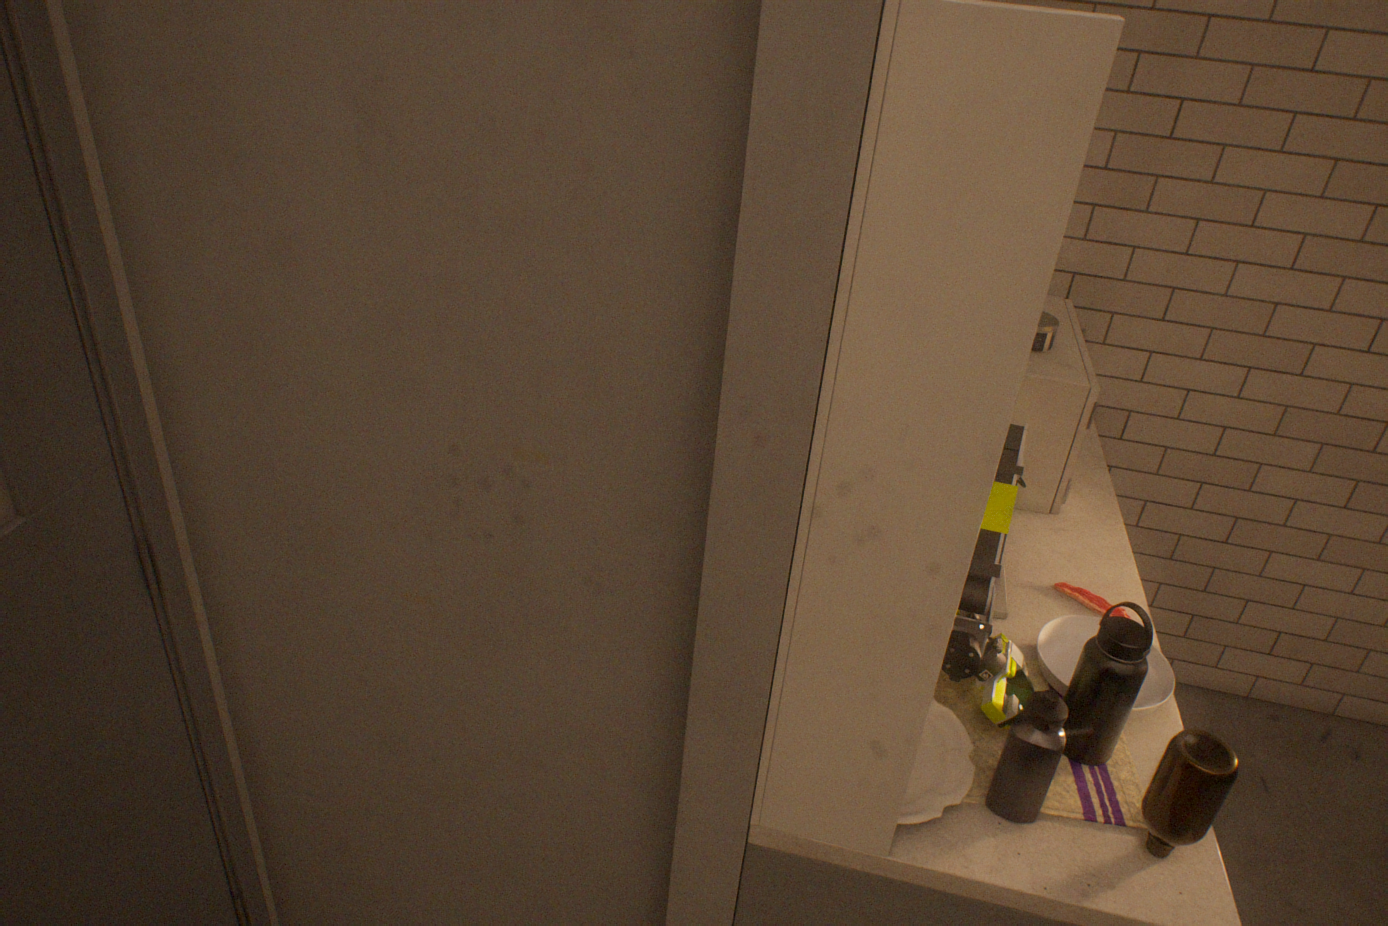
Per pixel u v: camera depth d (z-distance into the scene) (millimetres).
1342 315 2258
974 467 975
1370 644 2658
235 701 1594
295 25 1008
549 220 1052
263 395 1262
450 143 1034
